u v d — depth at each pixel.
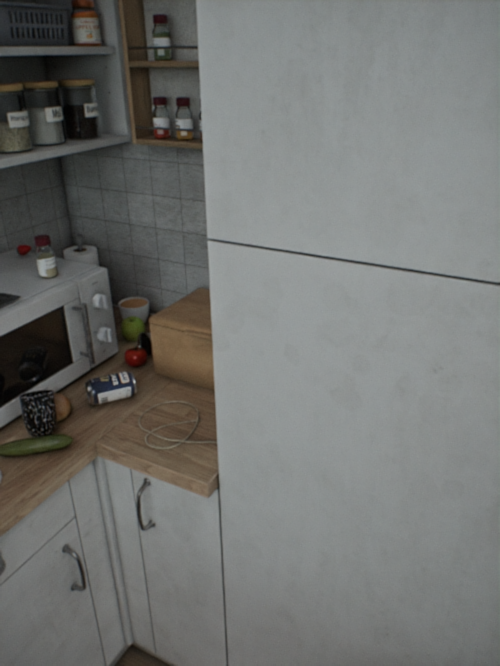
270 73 0.782
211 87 0.832
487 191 0.712
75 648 1.423
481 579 0.959
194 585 1.375
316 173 0.809
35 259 1.568
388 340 0.861
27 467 1.193
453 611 1.017
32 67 1.622
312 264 0.871
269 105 0.801
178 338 1.439
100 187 1.764
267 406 1.031
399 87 0.712
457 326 0.801
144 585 1.485
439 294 0.795
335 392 0.947
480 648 1.022
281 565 1.191
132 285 1.868
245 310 0.967
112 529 1.433
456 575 0.981
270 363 0.988
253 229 0.895
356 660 1.200
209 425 1.320
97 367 1.568
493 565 0.936
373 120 0.743
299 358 0.954
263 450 1.081
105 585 1.484
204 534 1.274
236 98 0.821
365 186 0.783
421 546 0.992
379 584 1.078
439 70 0.683
